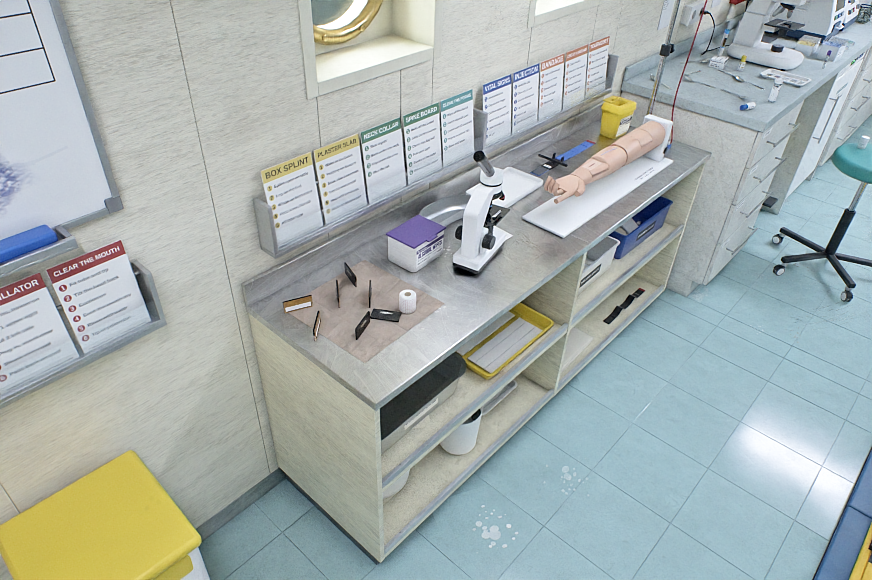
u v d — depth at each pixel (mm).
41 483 1430
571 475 2190
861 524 2038
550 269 1816
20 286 1178
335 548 1952
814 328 2854
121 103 1194
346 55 1676
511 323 2156
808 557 1975
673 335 2788
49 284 1243
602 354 2677
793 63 2873
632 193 2187
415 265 1766
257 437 1937
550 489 2143
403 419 1683
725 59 2899
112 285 1309
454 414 1832
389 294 1700
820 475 2221
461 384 1927
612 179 2236
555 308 2142
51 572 1277
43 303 1219
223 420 1789
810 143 3436
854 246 3406
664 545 1993
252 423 1890
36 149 1104
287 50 1414
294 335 1562
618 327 2619
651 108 2577
